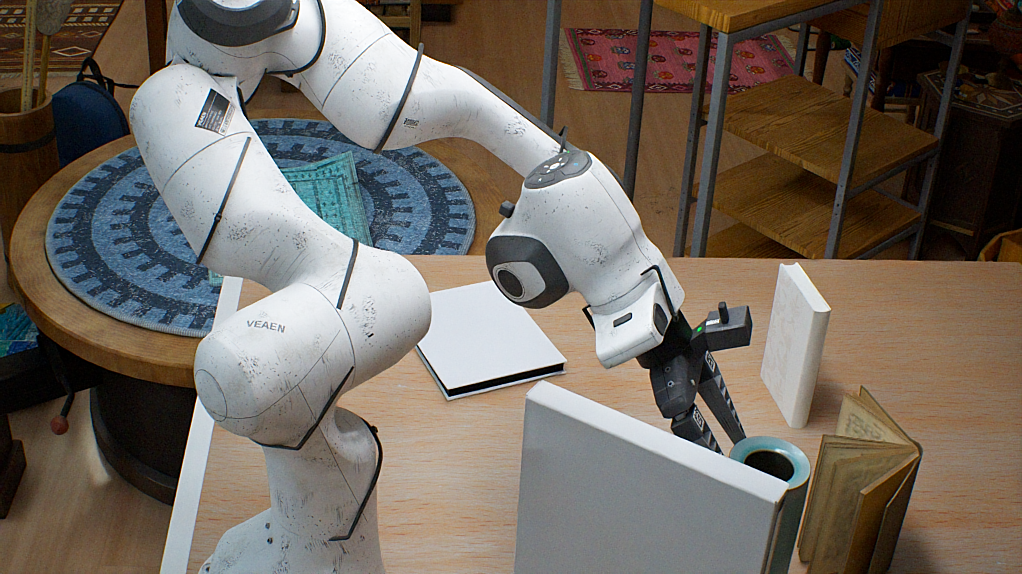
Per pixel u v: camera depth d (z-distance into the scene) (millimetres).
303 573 1249
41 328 2363
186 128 1150
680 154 4123
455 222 2685
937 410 1699
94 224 2602
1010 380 1768
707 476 1064
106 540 2488
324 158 2906
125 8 5035
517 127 1312
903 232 3267
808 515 1411
